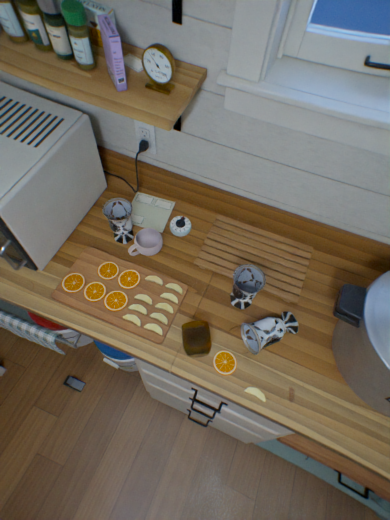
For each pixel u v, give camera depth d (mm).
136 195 1215
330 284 1065
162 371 1007
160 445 1614
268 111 836
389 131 767
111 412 1675
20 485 1530
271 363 930
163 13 775
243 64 770
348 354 867
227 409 1085
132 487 1532
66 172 963
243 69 778
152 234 1102
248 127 908
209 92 874
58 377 1747
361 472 1191
